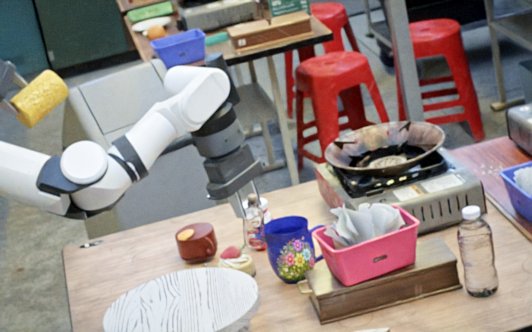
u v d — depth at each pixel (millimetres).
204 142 2246
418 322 2358
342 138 2946
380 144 2950
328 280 2453
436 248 2486
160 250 2914
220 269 2545
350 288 2410
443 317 2356
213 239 2793
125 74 4085
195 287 2491
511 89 5735
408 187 2727
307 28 4451
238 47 4433
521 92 5670
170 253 2887
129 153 2137
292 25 4439
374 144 2950
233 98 2274
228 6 4749
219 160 2268
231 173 2276
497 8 6232
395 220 2414
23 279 4843
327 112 4973
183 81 2225
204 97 2188
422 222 2678
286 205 3013
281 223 2645
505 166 3014
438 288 2443
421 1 6329
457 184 2688
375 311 2433
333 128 4982
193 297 2451
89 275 2862
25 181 2114
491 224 2687
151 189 4032
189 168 4085
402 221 2426
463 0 6008
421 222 2678
